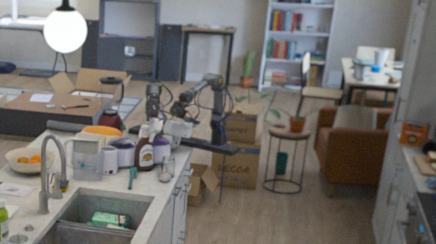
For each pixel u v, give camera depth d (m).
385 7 8.887
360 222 5.509
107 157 3.738
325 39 9.213
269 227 5.408
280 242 5.167
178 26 9.701
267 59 9.262
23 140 7.337
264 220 5.528
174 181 3.699
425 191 3.599
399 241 4.081
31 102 7.599
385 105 7.661
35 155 3.831
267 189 6.107
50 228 3.243
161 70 9.895
